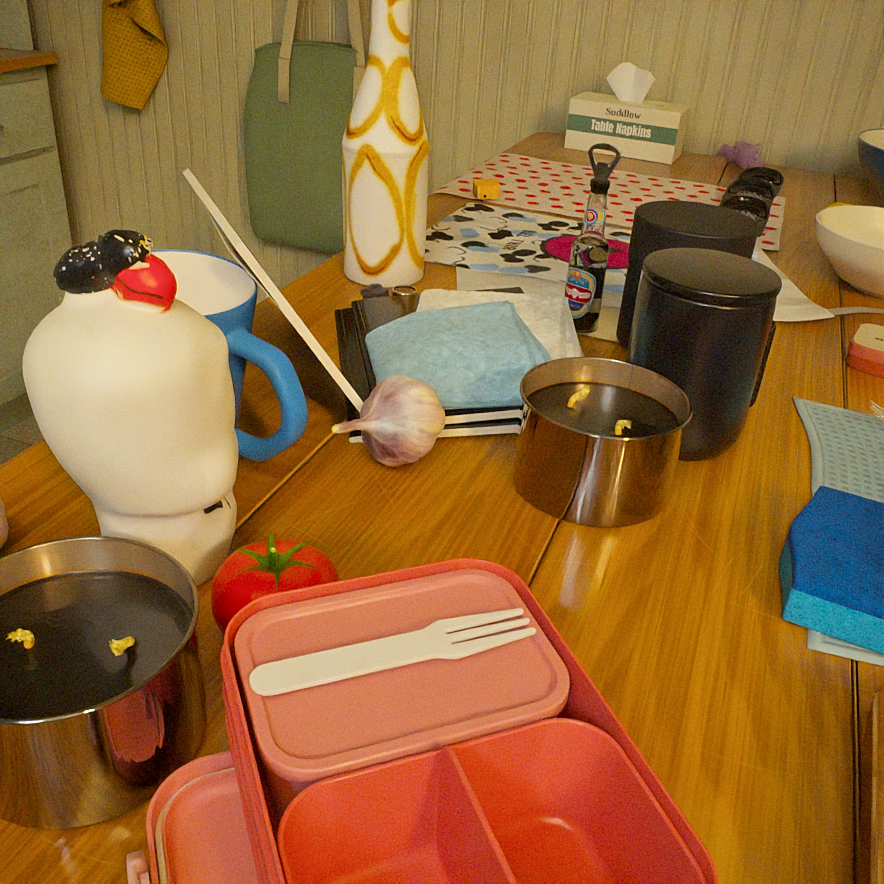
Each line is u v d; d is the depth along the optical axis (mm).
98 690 311
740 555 476
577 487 478
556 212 1022
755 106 1339
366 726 279
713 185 1186
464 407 565
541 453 484
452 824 268
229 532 431
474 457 548
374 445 513
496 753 281
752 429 601
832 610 413
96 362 339
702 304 497
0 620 338
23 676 314
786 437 594
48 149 1819
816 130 1323
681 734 366
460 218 979
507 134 1505
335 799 263
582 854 293
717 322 499
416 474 527
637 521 492
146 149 1796
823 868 315
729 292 492
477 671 302
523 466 503
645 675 395
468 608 330
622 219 1018
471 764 279
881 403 648
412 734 277
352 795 265
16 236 1782
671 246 627
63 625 338
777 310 792
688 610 435
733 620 430
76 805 303
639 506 486
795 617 425
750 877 310
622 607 434
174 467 371
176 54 1666
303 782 262
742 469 554
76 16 1708
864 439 596
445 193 1074
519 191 1096
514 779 290
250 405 588
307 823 260
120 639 334
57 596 352
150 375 345
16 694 307
